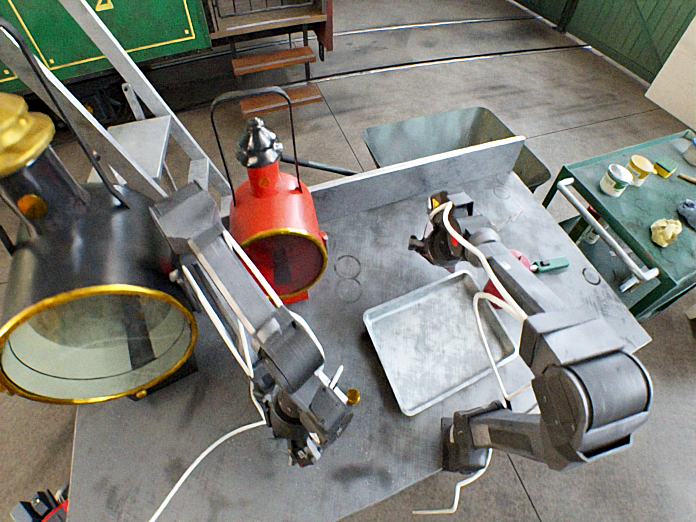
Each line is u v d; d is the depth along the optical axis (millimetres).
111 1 1760
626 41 3615
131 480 564
